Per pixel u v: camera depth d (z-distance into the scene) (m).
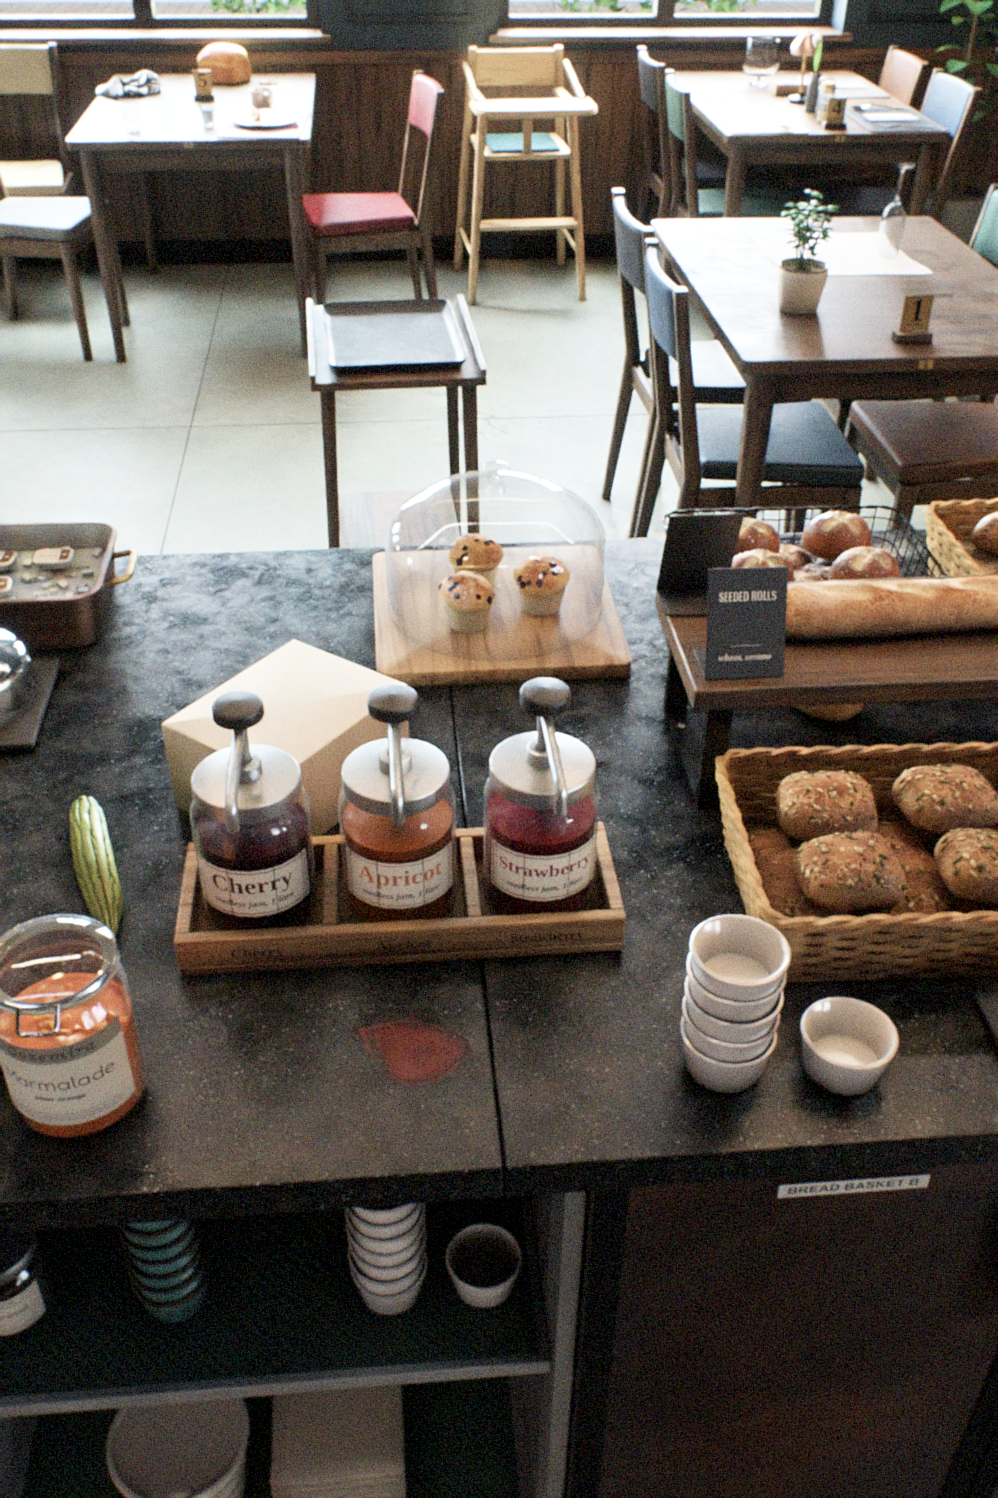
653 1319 1.201
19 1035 0.939
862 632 1.328
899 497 3.157
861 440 3.400
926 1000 1.154
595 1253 1.132
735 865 1.257
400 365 2.875
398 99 5.533
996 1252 1.189
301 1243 1.388
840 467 3.101
